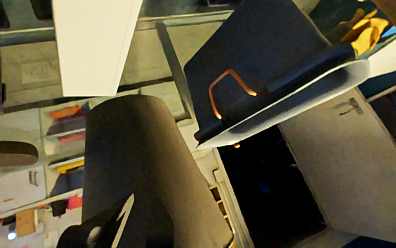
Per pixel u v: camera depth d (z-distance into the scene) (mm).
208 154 2041
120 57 152
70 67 144
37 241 1519
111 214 155
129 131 295
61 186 1563
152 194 263
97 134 298
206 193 323
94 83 170
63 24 112
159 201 177
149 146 294
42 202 1319
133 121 304
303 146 2068
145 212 250
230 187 1941
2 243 1477
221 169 1992
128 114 307
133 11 119
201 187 320
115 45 139
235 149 6866
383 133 1323
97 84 172
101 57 145
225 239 296
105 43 134
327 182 1890
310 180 2103
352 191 1660
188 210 275
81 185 1708
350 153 1587
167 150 307
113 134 291
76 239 121
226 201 1885
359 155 1520
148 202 257
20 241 1500
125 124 298
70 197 1452
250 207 6950
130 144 286
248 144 6958
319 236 1939
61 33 117
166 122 341
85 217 264
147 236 123
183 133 1701
